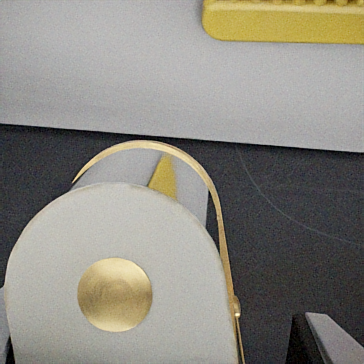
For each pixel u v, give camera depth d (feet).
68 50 1.193
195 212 0.465
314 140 1.358
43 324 0.444
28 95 1.242
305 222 1.297
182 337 0.443
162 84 1.250
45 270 0.441
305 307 1.215
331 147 1.372
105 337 0.444
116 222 0.438
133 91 1.255
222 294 0.440
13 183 1.230
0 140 1.267
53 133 1.294
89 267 0.439
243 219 1.277
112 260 0.438
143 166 0.514
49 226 0.439
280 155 1.360
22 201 1.217
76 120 1.283
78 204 0.437
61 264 0.440
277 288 1.223
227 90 1.270
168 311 0.442
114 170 0.496
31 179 1.240
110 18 1.163
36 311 0.443
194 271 0.439
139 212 0.437
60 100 1.254
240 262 1.235
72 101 1.257
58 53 1.195
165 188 0.467
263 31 1.169
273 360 1.159
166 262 0.439
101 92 1.250
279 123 1.326
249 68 1.245
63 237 0.439
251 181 1.320
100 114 1.279
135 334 0.443
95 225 0.438
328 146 1.370
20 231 1.190
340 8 1.158
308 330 0.532
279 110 1.307
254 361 1.152
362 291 1.250
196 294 0.440
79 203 0.437
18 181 1.234
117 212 0.437
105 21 1.165
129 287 0.438
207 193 0.570
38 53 1.192
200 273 0.439
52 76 1.222
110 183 0.437
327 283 1.245
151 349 0.444
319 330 0.524
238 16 1.148
